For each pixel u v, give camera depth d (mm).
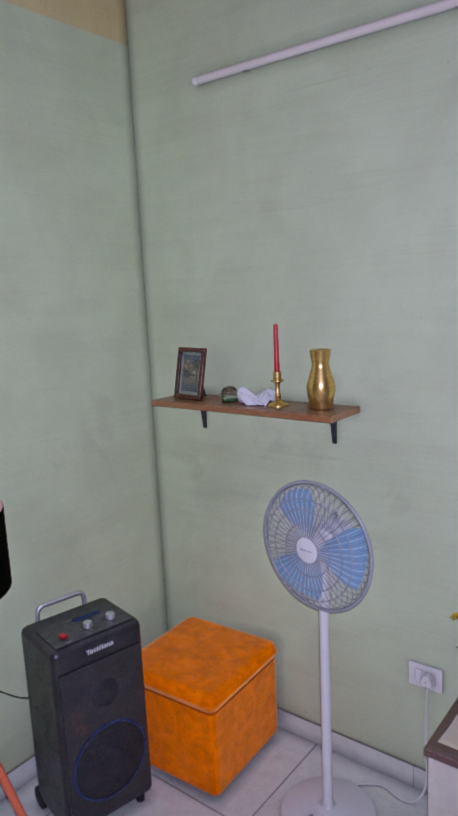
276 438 2458
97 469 2616
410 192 1990
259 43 2217
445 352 2008
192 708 2292
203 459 2705
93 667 2107
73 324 2468
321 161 2152
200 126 2425
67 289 2433
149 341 2779
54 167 2348
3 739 2359
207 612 2847
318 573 1986
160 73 2497
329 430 2310
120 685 2184
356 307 2165
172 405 2483
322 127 2129
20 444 2322
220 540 2725
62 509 2492
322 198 2172
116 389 2665
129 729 2226
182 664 2433
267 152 2270
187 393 2533
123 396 2698
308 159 2179
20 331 2287
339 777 2403
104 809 2197
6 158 2194
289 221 2264
